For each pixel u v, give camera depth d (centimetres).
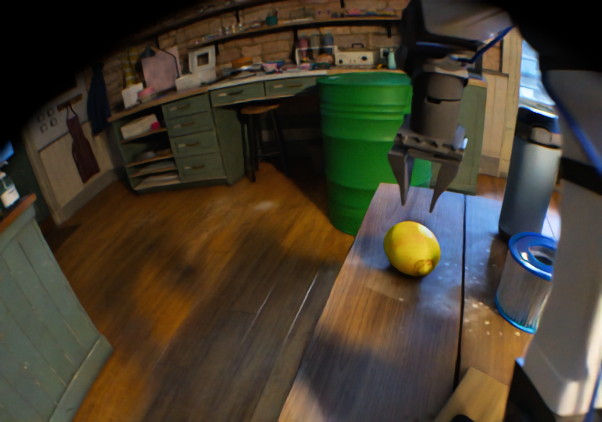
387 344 45.9
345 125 144.9
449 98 30.3
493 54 166.1
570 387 18.8
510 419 25.2
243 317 165.2
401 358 44.5
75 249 233.6
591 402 18.4
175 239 213.9
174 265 195.9
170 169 245.6
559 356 19.5
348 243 193.5
